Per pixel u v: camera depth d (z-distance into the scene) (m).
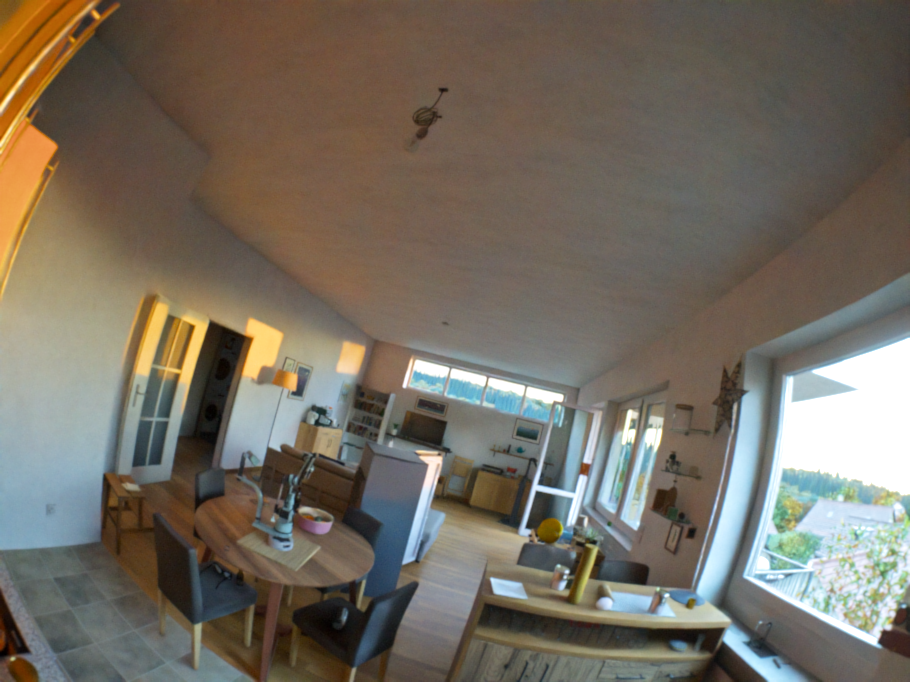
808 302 1.136
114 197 1.290
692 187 1.301
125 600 1.072
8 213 0.437
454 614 2.537
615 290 2.599
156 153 1.469
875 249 0.657
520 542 5.094
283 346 4.955
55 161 0.785
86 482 1.334
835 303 0.933
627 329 3.310
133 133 1.232
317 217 2.680
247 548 1.418
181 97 1.280
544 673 1.049
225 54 1.018
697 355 2.361
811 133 0.680
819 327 1.098
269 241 3.460
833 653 0.416
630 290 2.515
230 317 3.754
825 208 0.936
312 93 1.317
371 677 1.477
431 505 6.169
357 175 1.989
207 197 2.594
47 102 0.540
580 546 3.155
